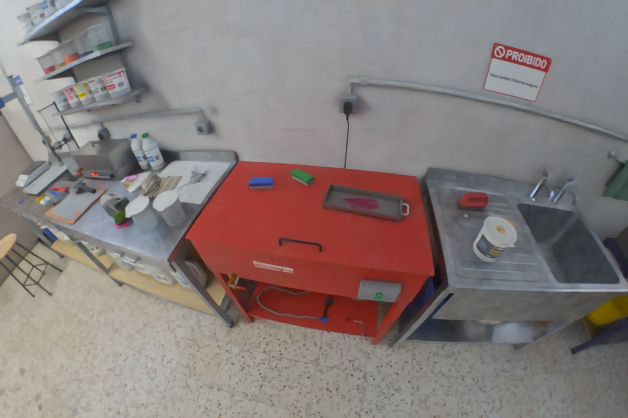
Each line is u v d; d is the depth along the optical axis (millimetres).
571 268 888
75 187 1112
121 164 1201
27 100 1215
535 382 999
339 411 1072
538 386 975
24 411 775
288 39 821
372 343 1338
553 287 634
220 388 1159
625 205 869
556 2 470
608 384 819
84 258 1610
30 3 681
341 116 1019
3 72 1016
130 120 1228
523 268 719
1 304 1329
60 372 1050
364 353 1319
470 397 1033
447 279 721
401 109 936
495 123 859
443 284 746
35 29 627
